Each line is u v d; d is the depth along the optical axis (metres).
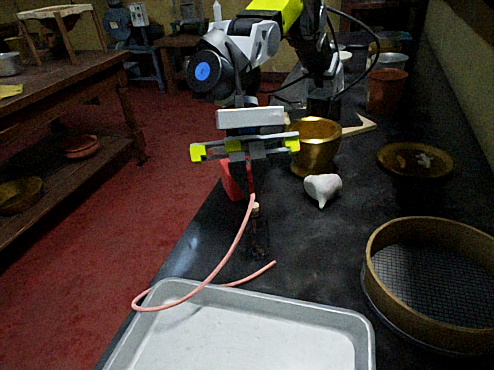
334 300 0.449
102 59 1.929
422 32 1.656
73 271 1.659
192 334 0.424
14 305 1.517
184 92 3.741
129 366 0.395
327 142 0.622
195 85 0.430
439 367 0.369
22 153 2.300
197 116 3.149
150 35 3.501
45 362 1.285
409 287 0.454
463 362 0.372
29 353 1.320
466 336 0.350
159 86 3.745
